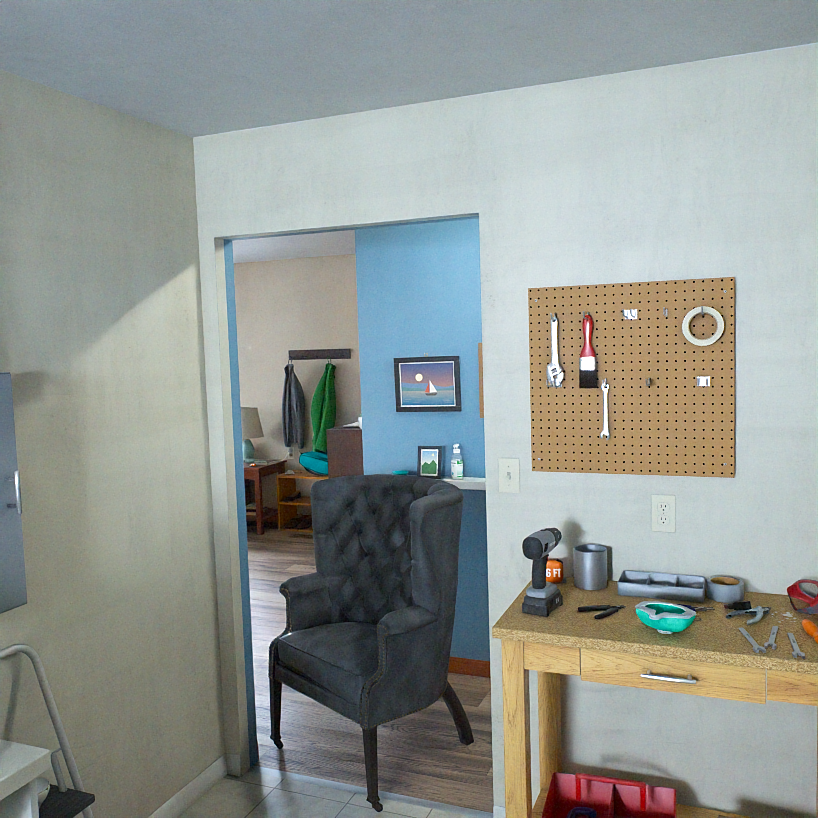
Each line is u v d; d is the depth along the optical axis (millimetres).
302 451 7385
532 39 2083
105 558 2539
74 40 1990
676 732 2475
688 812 2418
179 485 2876
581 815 2414
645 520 2455
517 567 2622
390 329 3982
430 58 2199
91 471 2483
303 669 3080
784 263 2250
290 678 3165
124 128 2617
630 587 2341
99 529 2515
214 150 2919
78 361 2434
